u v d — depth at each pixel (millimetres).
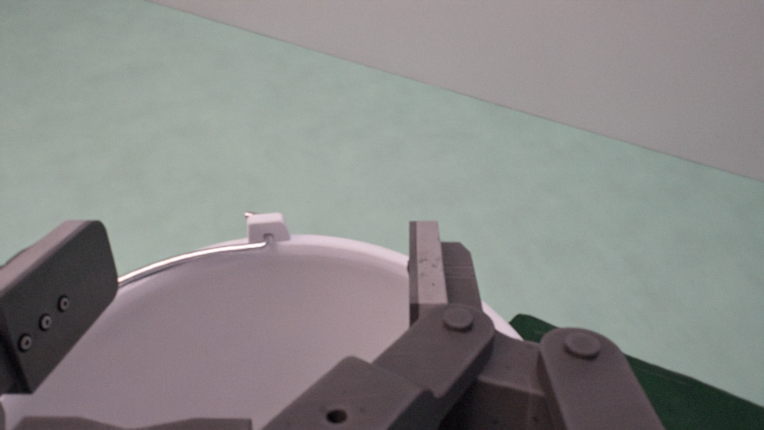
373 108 849
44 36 923
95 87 850
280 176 754
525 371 86
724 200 763
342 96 863
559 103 822
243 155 776
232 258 340
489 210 733
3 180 728
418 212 726
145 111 822
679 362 610
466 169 778
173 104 835
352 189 745
